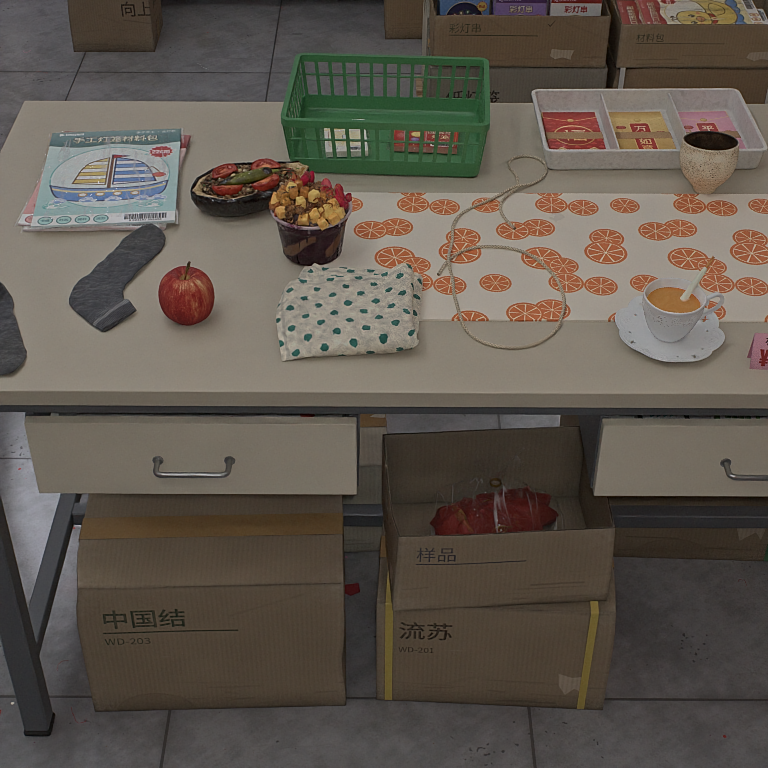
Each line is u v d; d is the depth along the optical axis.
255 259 1.893
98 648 2.098
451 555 1.988
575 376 1.683
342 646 2.118
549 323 1.773
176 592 2.023
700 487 1.794
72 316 1.782
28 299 1.813
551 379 1.678
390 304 1.741
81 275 1.860
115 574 2.037
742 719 2.191
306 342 1.706
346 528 2.447
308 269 1.851
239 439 1.743
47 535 2.521
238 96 3.977
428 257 1.893
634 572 2.450
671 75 3.189
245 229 1.957
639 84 3.205
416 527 2.195
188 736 2.160
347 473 1.780
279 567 2.048
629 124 2.203
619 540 2.451
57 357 1.710
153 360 1.706
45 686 2.131
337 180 2.071
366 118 2.230
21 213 1.990
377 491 2.393
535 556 2.002
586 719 2.189
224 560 2.058
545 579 2.035
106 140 2.135
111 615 2.051
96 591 2.024
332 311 1.736
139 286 1.839
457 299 1.811
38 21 4.405
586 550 2.002
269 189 1.972
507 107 2.269
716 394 1.657
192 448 1.753
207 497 2.171
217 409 1.733
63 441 1.746
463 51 3.156
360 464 2.355
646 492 1.800
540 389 1.662
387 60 2.197
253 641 2.099
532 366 1.699
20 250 1.910
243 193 1.965
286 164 2.035
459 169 2.064
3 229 1.955
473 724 2.181
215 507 2.153
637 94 2.238
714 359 1.712
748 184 2.065
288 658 2.128
